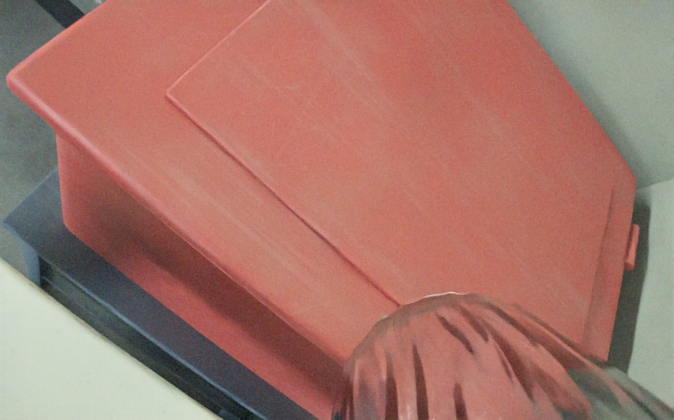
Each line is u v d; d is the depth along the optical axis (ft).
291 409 1.884
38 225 1.542
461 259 1.091
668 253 1.699
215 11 0.904
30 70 0.693
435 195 1.093
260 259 0.834
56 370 0.560
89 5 3.028
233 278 0.832
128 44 0.791
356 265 0.929
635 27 1.560
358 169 0.984
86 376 0.578
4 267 0.556
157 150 0.778
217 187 0.822
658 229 1.813
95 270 1.612
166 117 0.800
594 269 1.417
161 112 0.797
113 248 1.379
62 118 0.707
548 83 1.532
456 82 1.244
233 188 0.838
